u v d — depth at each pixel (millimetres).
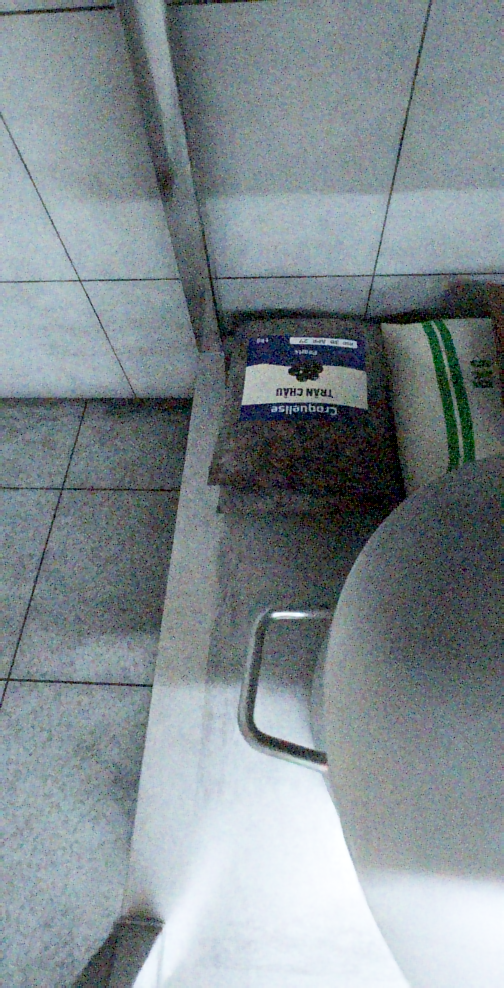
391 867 175
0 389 796
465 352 471
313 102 400
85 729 554
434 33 356
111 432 771
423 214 486
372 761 192
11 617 626
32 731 556
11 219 510
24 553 671
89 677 583
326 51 369
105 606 627
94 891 480
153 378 752
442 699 197
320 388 453
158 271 564
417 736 192
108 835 502
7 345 695
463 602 216
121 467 736
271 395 454
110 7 350
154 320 637
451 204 476
